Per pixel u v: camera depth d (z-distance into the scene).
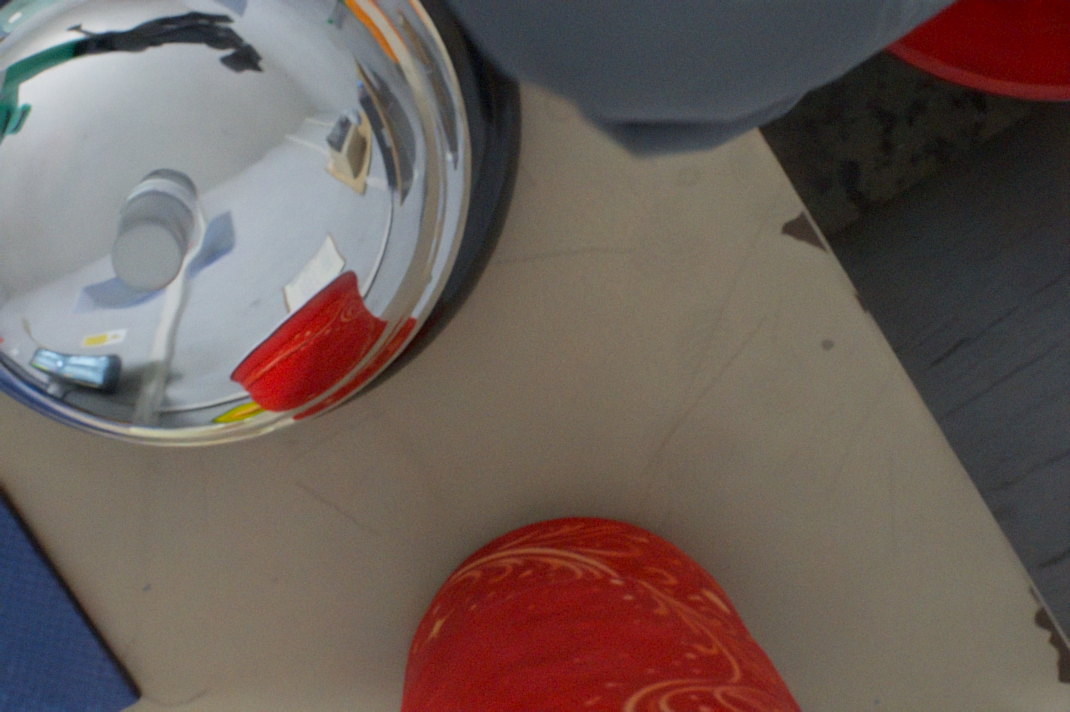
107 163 0.253
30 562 0.321
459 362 0.318
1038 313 0.901
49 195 0.254
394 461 0.323
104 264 0.257
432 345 0.317
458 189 0.276
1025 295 0.922
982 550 0.333
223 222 0.256
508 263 0.314
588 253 0.314
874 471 0.328
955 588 0.335
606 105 0.073
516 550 0.314
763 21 0.068
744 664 0.280
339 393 0.283
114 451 0.319
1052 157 1.028
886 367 0.323
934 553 0.333
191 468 0.321
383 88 0.259
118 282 0.258
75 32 0.250
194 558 0.325
